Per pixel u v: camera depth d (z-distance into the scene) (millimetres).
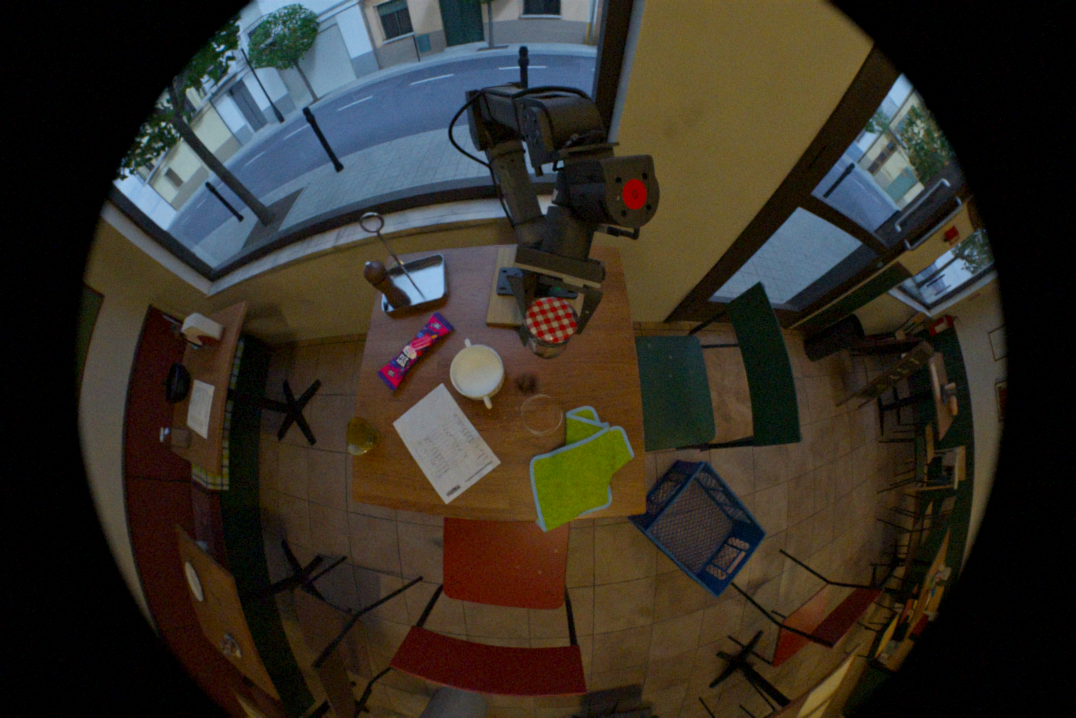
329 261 764
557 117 174
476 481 496
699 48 203
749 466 1187
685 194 591
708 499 1147
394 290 544
